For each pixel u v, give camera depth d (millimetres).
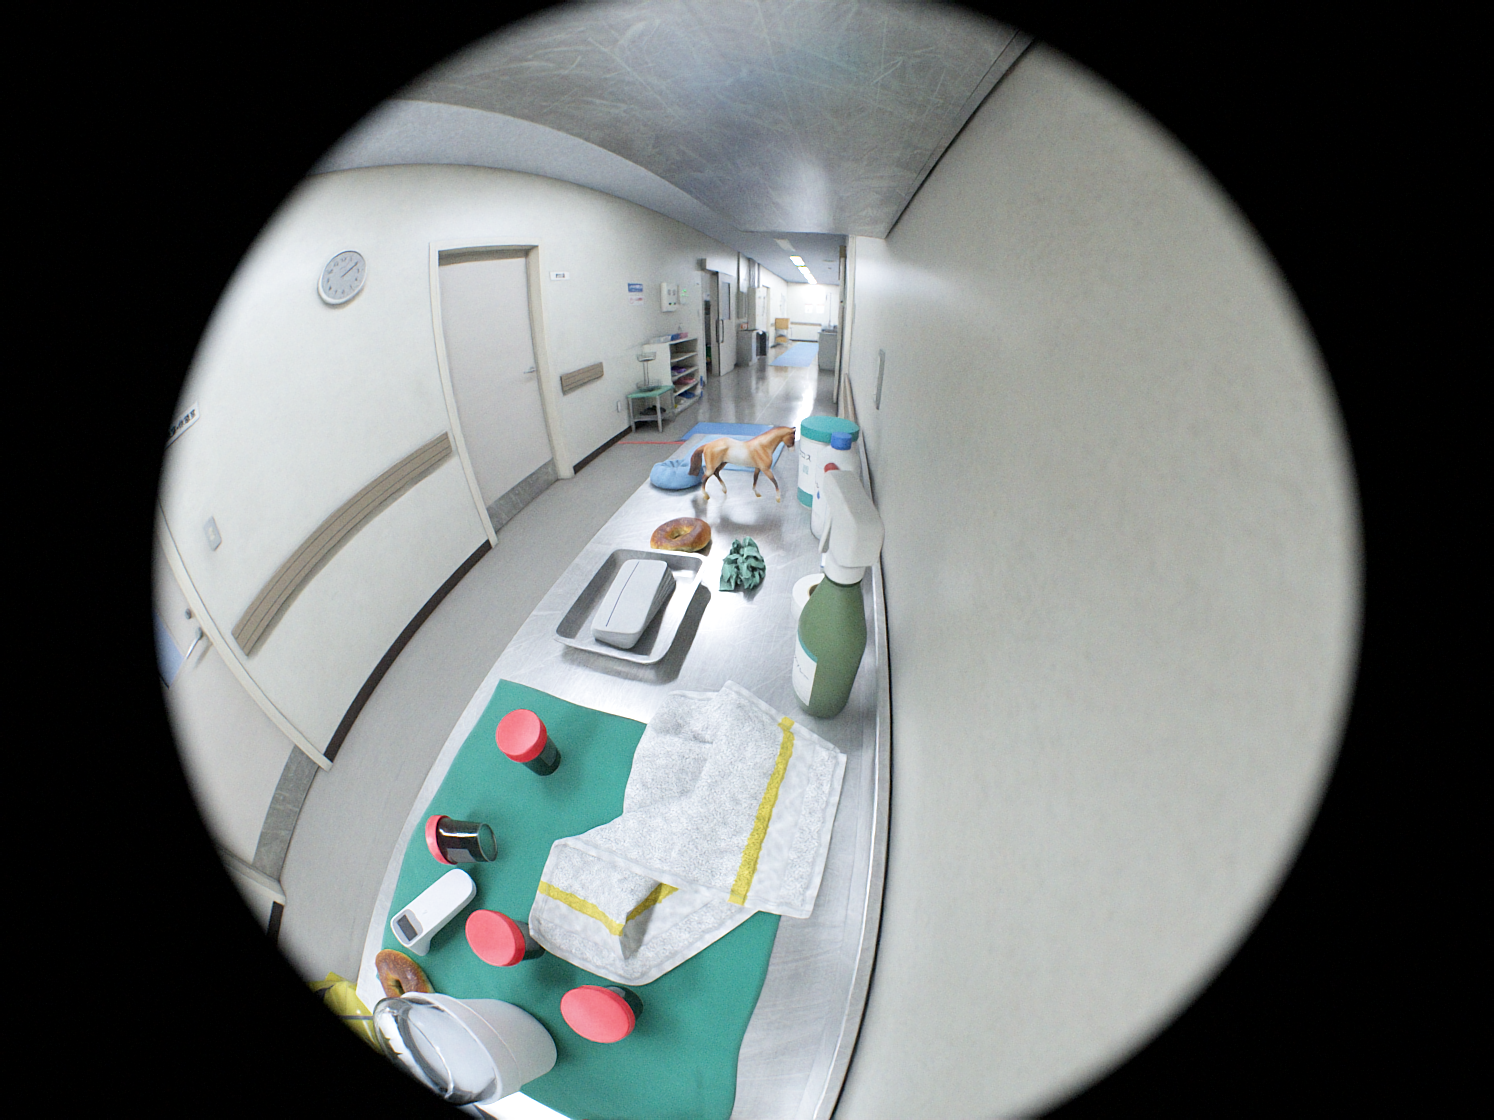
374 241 453
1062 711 98
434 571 1649
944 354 264
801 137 162
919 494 352
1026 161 58
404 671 1305
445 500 1665
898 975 125
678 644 475
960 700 194
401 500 1333
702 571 541
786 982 179
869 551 264
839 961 189
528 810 287
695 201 2633
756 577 560
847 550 267
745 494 788
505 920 153
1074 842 66
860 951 166
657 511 735
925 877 161
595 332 2716
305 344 405
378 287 669
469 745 330
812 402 4776
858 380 1263
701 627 499
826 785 323
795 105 107
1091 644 89
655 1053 105
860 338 1229
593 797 312
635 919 217
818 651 333
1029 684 125
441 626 1569
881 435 637
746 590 556
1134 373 60
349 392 800
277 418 405
